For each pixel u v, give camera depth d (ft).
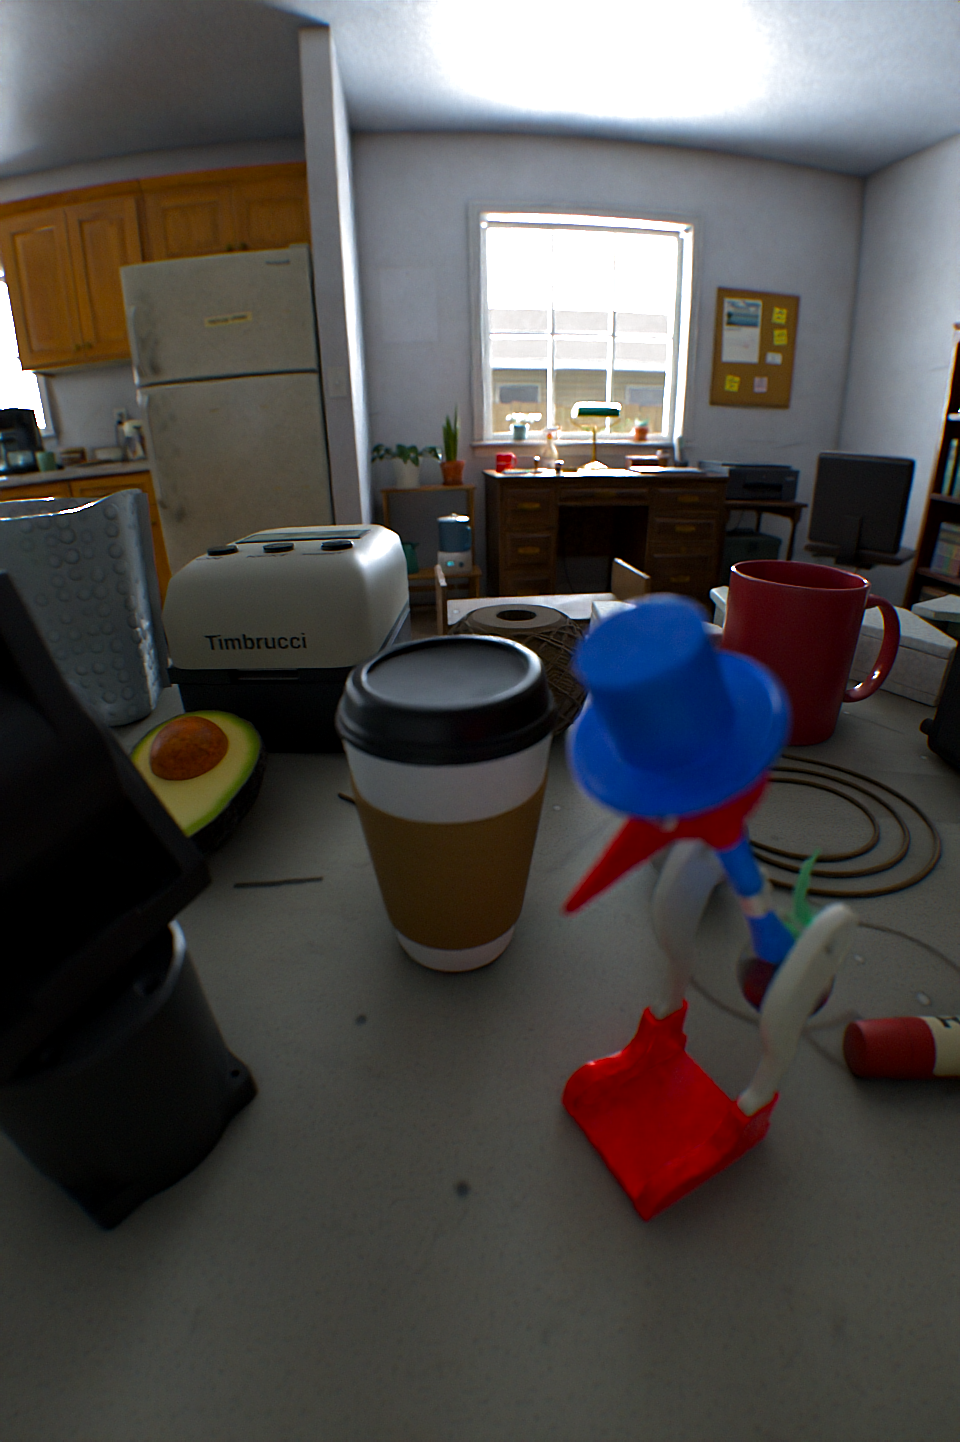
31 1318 0.345
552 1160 0.476
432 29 5.421
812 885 0.774
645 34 5.398
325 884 0.814
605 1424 0.302
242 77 6.090
